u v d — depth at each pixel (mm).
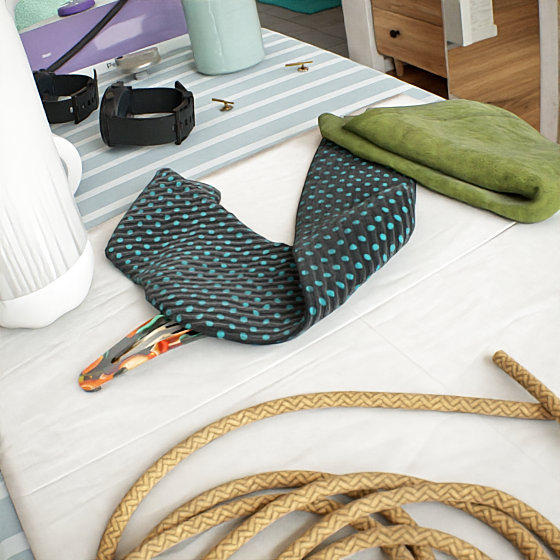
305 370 283
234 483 235
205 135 482
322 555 203
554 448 227
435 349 280
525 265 312
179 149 472
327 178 393
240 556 216
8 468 260
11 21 268
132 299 341
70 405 286
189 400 280
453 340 282
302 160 424
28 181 288
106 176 459
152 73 616
